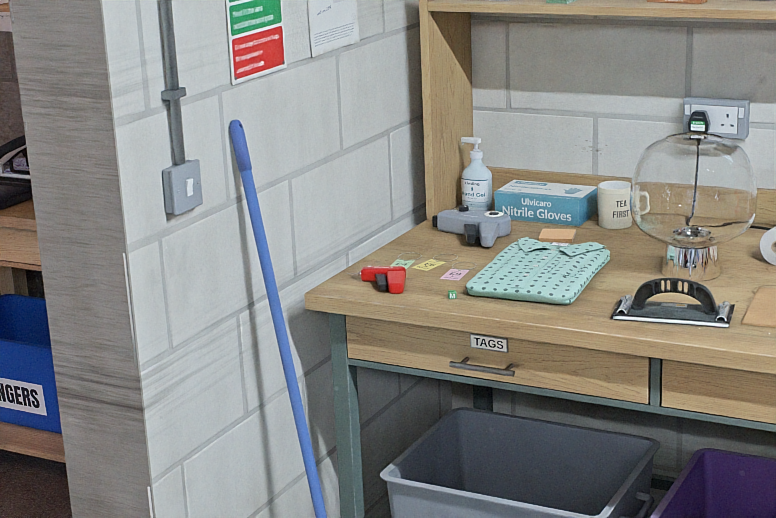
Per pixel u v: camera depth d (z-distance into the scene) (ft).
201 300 8.738
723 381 8.356
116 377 8.333
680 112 10.679
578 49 10.909
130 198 7.999
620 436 10.472
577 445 10.657
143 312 8.219
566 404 11.885
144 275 8.191
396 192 10.984
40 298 13.810
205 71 8.522
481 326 8.892
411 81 11.018
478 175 11.095
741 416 8.368
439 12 10.709
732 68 10.394
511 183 11.158
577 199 10.631
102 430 8.516
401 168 11.017
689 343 8.285
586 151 11.129
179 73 8.288
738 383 8.315
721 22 10.337
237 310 9.131
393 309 9.164
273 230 9.416
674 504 9.561
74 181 8.035
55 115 7.957
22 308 13.903
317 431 10.256
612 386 8.710
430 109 10.758
